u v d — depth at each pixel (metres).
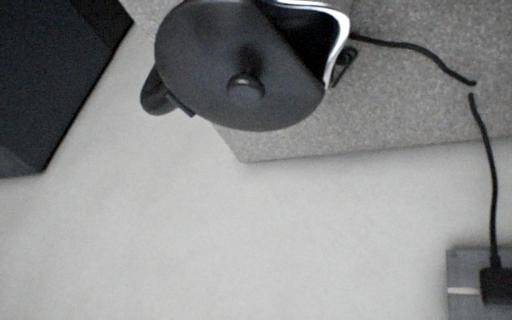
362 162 0.638
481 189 0.524
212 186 0.756
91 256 0.785
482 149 0.558
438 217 0.528
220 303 0.595
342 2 0.257
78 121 1.178
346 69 0.501
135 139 0.974
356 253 0.549
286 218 0.637
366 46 0.468
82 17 1.233
